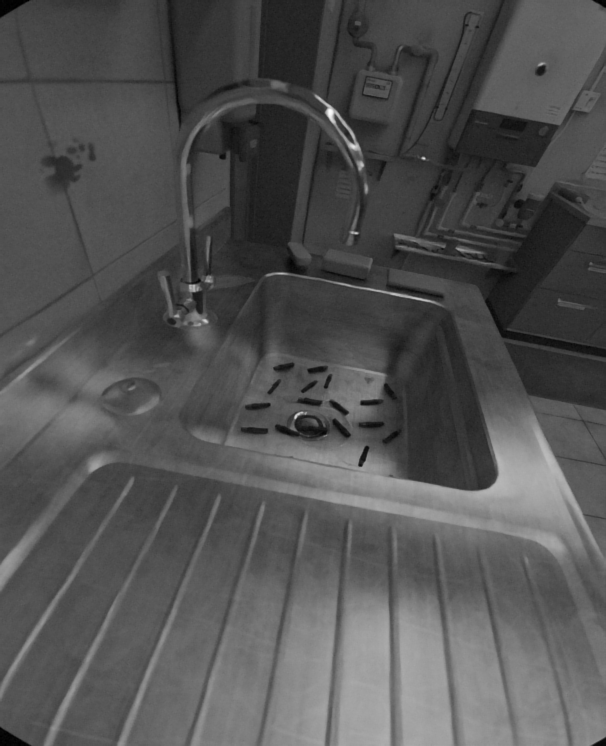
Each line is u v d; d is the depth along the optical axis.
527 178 2.088
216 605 0.292
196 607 0.289
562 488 0.428
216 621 0.284
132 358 0.493
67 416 0.405
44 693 0.239
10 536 0.303
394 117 1.961
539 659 0.296
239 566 0.316
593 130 1.885
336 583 0.318
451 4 1.624
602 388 2.066
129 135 0.429
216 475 0.380
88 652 0.257
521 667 0.290
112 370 0.470
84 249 0.404
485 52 1.694
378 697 0.263
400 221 2.367
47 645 0.258
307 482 0.385
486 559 0.354
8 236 0.308
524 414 0.523
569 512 0.404
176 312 0.493
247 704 0.250
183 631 0.276
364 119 1.853
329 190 2.286
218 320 0.593
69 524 0.323
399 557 0.344
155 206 0.526
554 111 1.628
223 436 0.685
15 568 0.291
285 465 0.398
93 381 0.451
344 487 0.387
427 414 0.705
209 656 0.267
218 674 0.260
